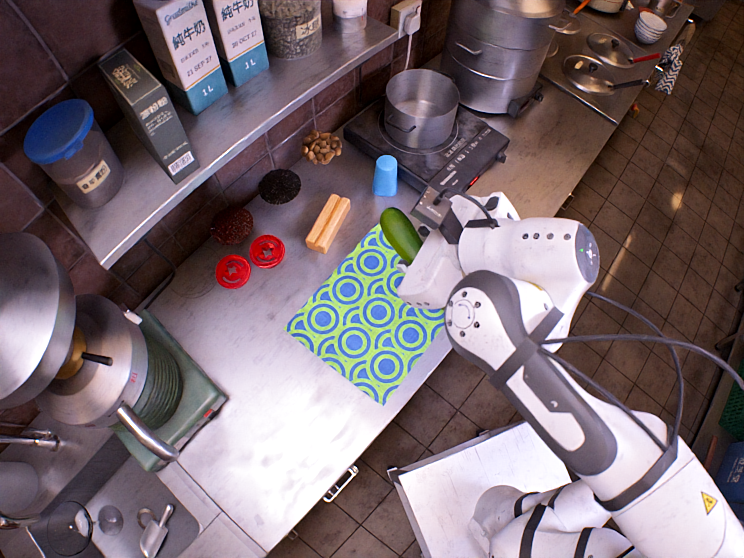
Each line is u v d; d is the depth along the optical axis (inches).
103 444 31.89
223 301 38.08
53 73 18.34
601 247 80.56
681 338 73.07
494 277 18.07
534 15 36.01
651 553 12.76
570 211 83.71
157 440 23.21
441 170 42.29
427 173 41.81
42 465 30.31
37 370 15.25
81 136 17.12
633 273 78.49
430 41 49.79
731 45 120.73
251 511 30.75
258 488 31.59
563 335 20.22
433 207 22.65
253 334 36.96
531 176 45.39
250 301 38.21
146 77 17.39
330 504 60.10
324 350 36.57
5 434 25.53
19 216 21.51
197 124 23.96
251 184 41.19
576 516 24.79
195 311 37.55
